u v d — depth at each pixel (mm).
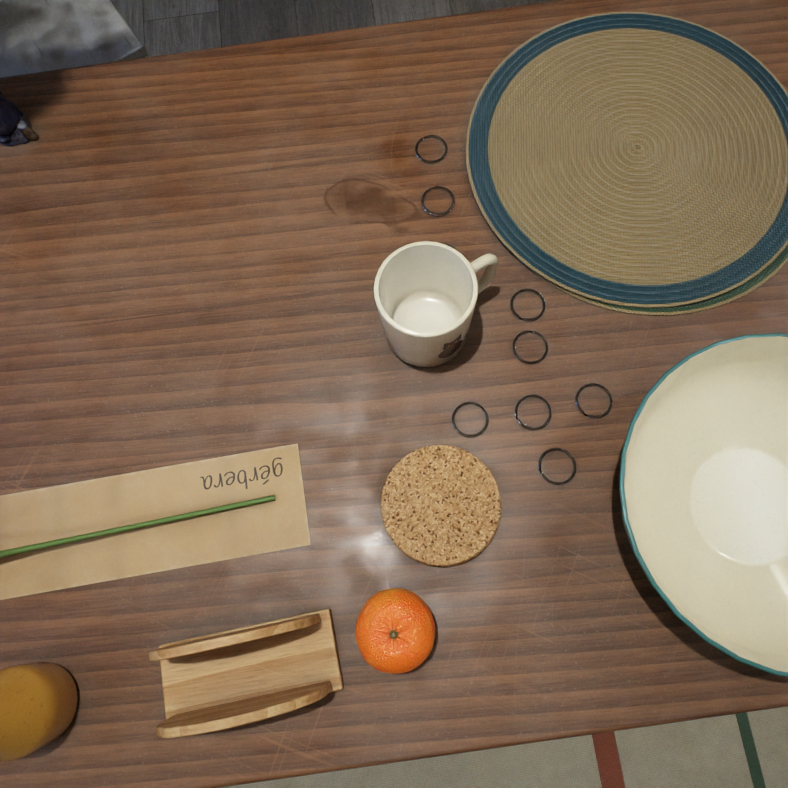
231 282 623
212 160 660
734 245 607
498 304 608
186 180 655
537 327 601
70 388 600
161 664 526
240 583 549
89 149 668
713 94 652
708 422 552
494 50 684
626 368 588
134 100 683
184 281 625
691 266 603
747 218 616
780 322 595
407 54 687
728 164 631
